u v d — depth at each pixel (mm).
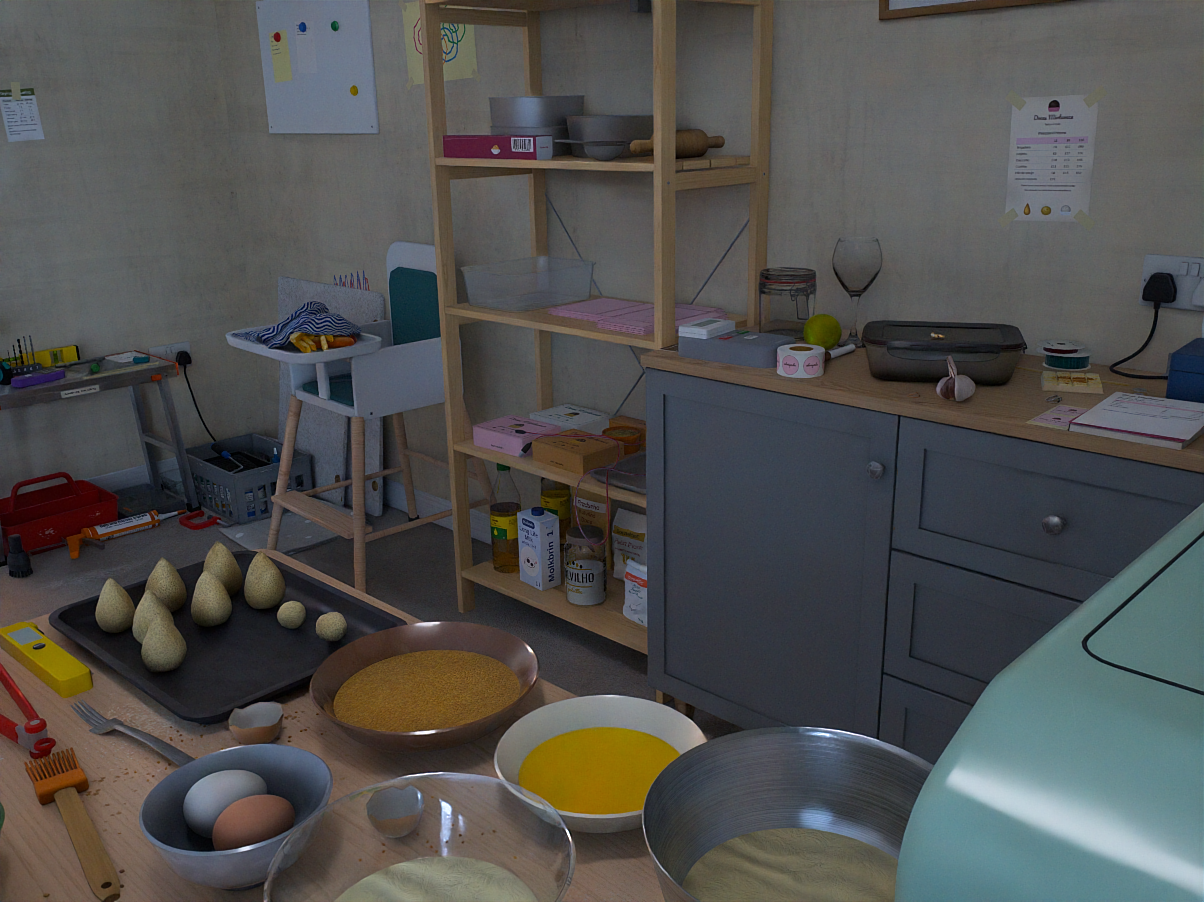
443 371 2652
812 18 2152
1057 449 1546
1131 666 300
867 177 2150
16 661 1045
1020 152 1934
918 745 1835
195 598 1087
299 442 3709
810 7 2150
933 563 1728
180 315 3775
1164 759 263
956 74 1981
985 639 1701
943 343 1755
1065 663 302
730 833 725
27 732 877
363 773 857
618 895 720
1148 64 1762
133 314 3657
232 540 3352
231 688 985
